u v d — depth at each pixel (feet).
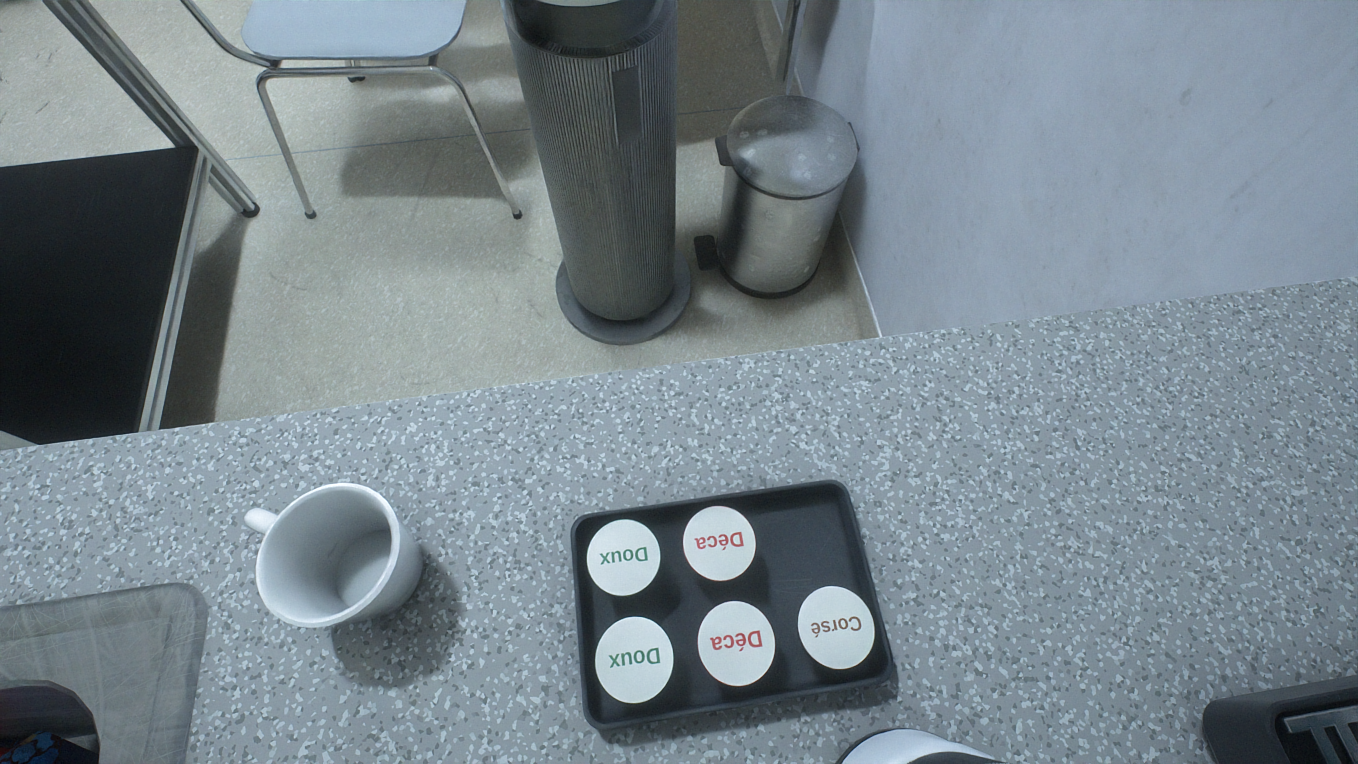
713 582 1.110
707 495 1.186
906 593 1.114
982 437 1.239
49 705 1.221
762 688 1.036
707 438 1.234
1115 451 1.229
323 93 5.797
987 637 1.084
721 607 1.002
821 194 3.884
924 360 1.311
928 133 3.388
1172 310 1.367
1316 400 1.279
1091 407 1.268
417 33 4.007
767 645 0.979
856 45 4.165
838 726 1.025
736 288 4.904
